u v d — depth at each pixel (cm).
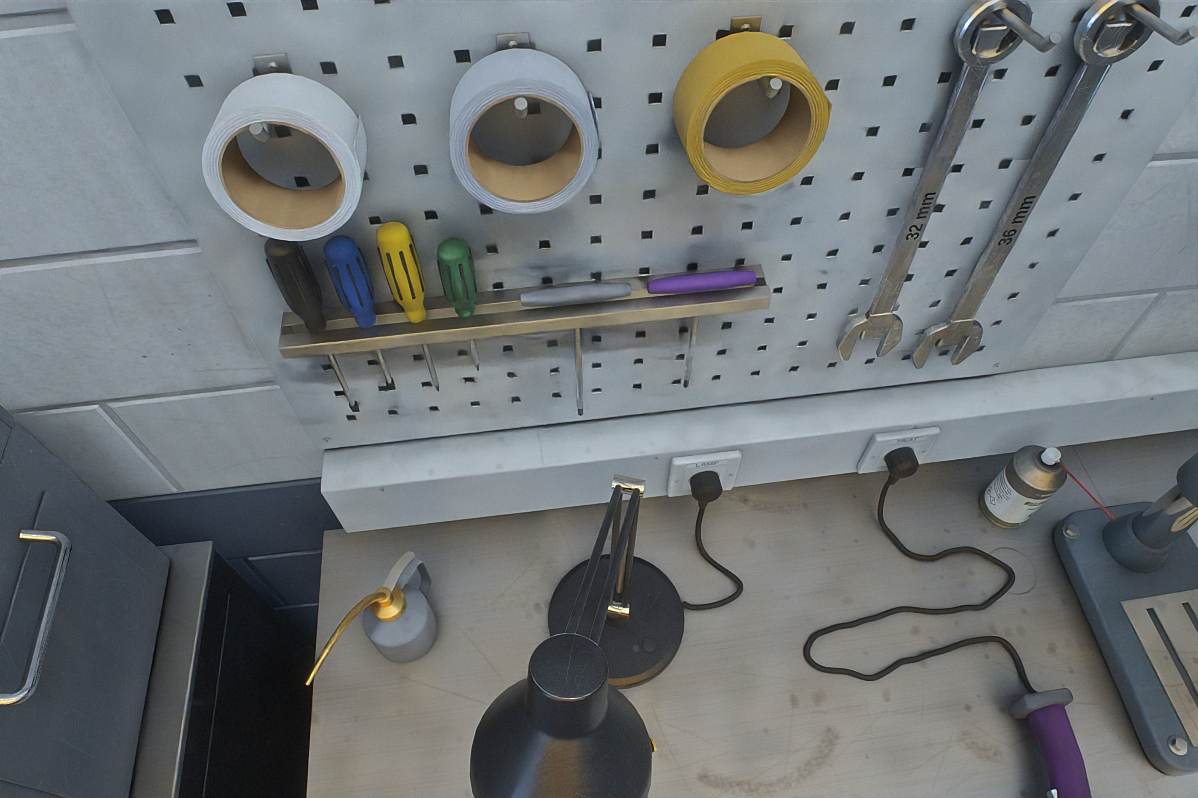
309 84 49.7
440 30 49.9
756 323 79.3
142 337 72.1
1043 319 88.9
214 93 51.2
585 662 49.5
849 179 64.9
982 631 95.1
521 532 103.4
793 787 85.1
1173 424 102.1
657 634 93.3
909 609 96.1
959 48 54.0
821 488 106.9
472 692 91.4
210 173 49.1
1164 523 90.0
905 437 92.8
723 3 50.8
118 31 46.9
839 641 94.6
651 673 91.0
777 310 78.0
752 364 85.1
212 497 97.1
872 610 96.8
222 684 91.1
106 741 73.0
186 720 81.2
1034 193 66.6
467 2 48.6
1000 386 95.2
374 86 52.5
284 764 107.2
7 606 62.2
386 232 59.7
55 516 69.5
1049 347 93.9
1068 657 93.0
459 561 101.1
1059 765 81.8
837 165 63.5
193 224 59.8
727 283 69.4
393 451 90.4
